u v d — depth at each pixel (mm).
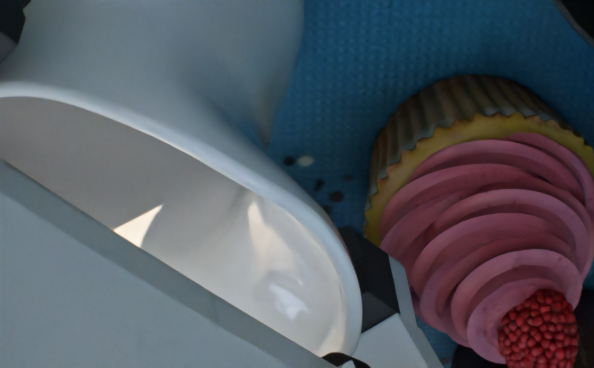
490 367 286
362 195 269
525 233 211
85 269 87
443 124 221
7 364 73
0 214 82
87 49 130
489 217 209
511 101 230
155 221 194
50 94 124
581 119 257
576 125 258
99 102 124
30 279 80
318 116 249
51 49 129
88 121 227
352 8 228
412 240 220
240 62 153
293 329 153
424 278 221
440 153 219
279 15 175
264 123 159
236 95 146
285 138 253
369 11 229
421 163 222
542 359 200
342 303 141
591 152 228
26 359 75
